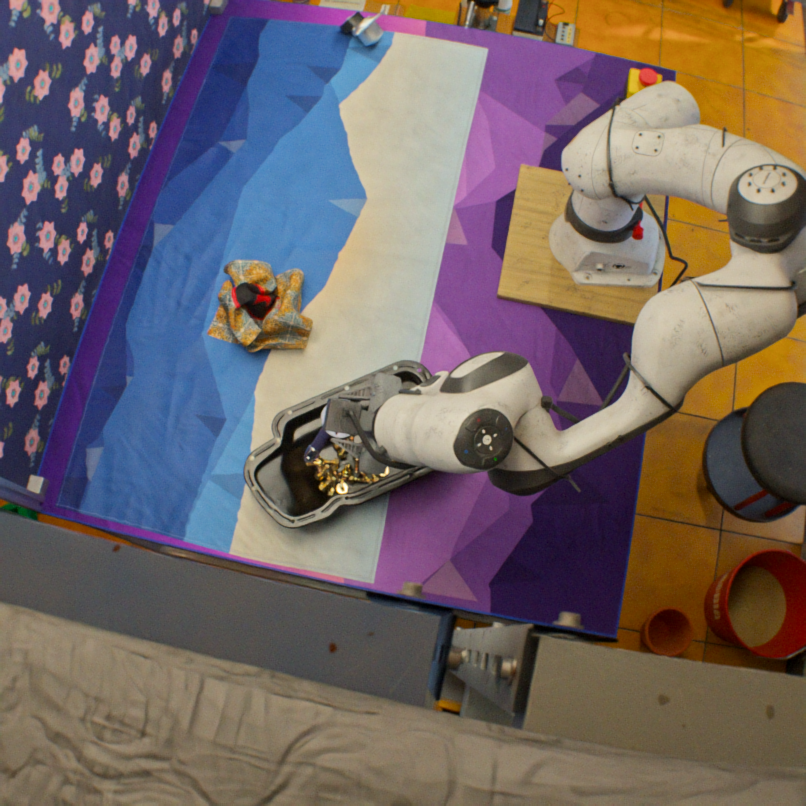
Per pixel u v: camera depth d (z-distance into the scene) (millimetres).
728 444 2180
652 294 1416
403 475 1257
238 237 1455
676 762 282
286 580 1954
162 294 1422
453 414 850
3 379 1155
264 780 277
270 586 305
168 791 274
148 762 277
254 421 1358
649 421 905
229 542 1300
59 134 1150
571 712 293
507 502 1326
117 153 1370
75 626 296
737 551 2200
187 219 1466
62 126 1152
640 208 1316
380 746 282
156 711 283
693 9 2771
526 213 1458
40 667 287
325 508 1242
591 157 1059
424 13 2720
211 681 288
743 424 1918
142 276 1432
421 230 1463
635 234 1302
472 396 877
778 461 1861
